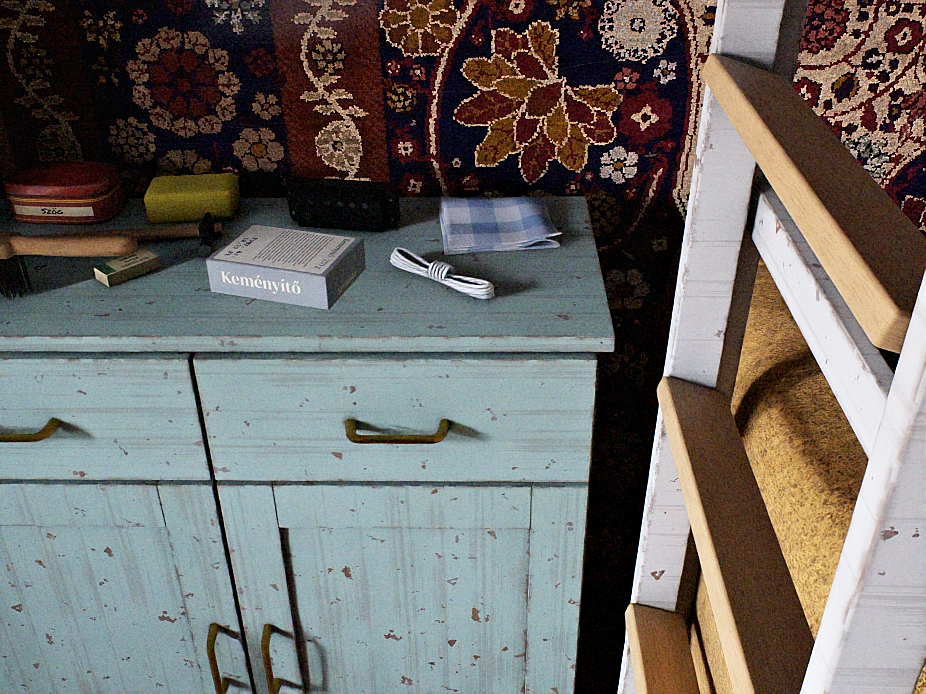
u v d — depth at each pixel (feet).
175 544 3.537
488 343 3.072
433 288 3.334
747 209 2.436
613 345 3.064
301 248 3.310
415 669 3.890
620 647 5.323
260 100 3.964
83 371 3.143
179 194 3.761
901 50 3.786
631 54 3.857
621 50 3.848
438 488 3.363
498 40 3.818
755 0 2.169
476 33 3.806
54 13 3.837
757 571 2.096
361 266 3.406
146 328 3.135
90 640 3.851
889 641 1.415
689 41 3.826
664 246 4.311
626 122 4.010
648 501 2.972
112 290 3.359
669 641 3.070
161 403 3.202
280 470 3.339
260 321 3.161
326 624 3.766
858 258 1.337
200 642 3.811
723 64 2.142
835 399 2.777
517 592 3.647
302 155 4.090
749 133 1.848
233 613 3.720
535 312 3.183
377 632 3.782
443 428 3.163
